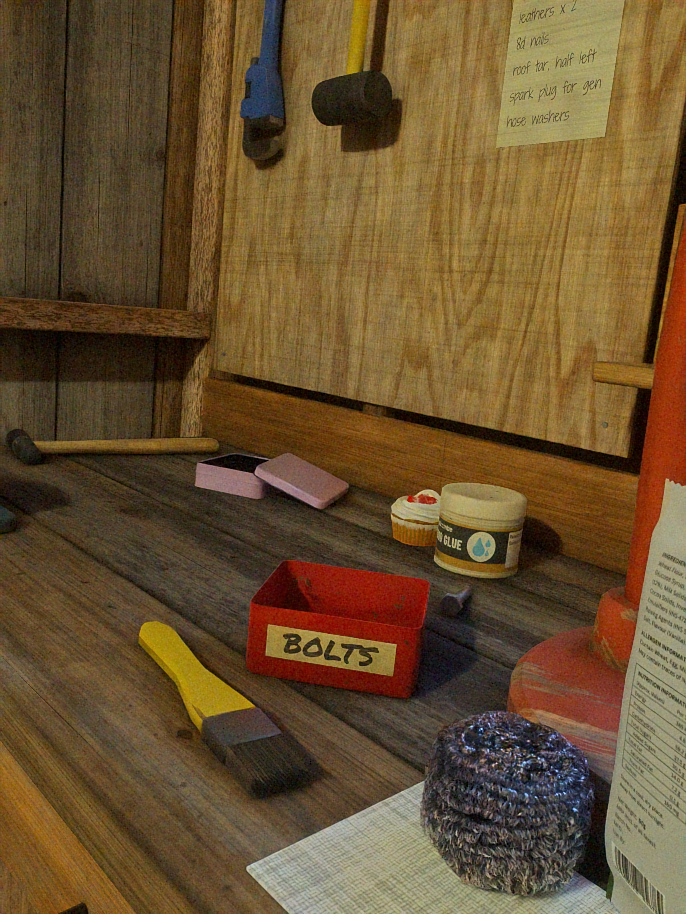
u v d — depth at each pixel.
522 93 0.888
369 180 1.073
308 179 1.166
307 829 0.376
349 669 0.513
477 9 0.928
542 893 0.346
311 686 0.519
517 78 0.892
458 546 0.774
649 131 0.784
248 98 1.205
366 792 0.410
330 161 1.129
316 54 1.138
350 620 0.507
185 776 0.409
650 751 0.298
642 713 0.303
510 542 0.773
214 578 0.701
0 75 1.171
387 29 1.034
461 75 0.950
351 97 0.975
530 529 0.904
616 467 0.939
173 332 1.349
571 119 0.845
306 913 0.322
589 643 0.541
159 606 0.626
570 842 0.331
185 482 1.047
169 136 1.368
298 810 0.390
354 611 0.610
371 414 1.096
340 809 0.394
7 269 1.231
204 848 0.357
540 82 0.871
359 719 0.483
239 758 0.410
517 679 0.485
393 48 1.028
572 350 0.860
